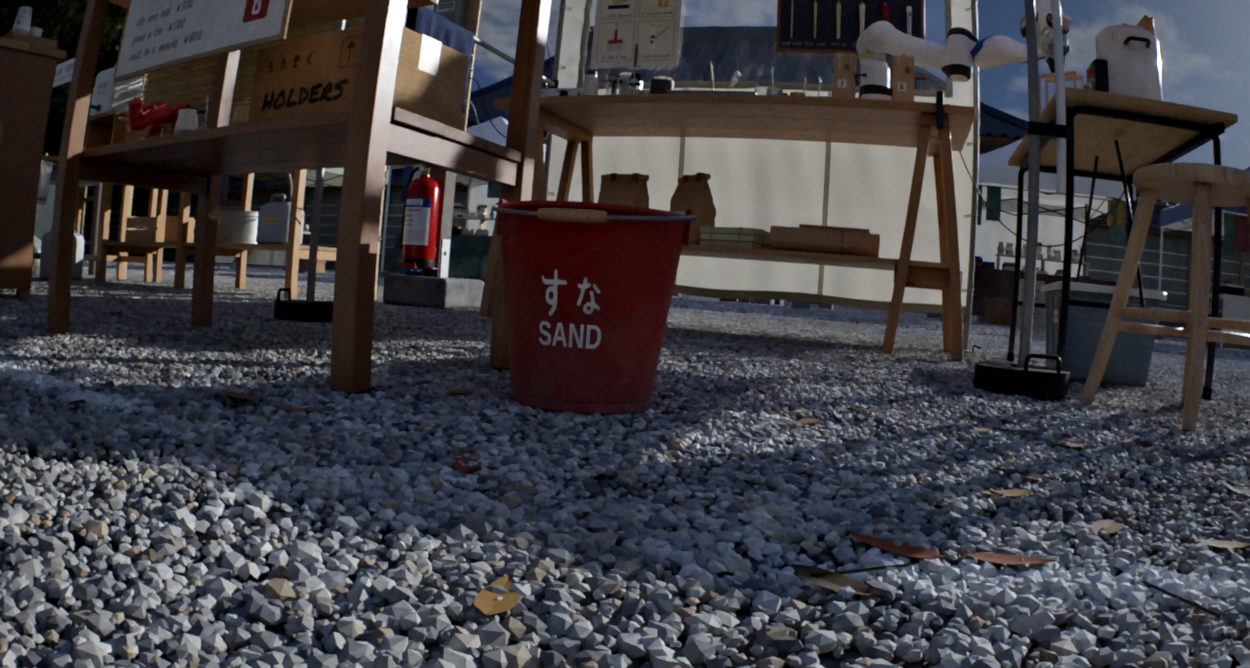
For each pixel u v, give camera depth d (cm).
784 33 304.1
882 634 34.0
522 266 90.6
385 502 48.4
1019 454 80.5
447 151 106.6
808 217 309.9
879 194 300.3
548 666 29.8
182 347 117.3
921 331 493.6
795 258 259.1
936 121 226.0
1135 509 56.4
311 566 37.3
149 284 376.6
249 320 188.5
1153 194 122.2
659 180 327.3
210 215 153.8
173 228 368.9
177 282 347.6
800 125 271.4
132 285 351.9
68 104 113.4
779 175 312.1
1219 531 48.4
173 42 101.8
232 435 63.3
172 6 102.2
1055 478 66.9
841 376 157.0
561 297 88.8
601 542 45.7
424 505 50.2
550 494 56.3
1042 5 219.7
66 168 113.6
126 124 389.3
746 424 93.0
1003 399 132.6
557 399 91.1
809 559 46.8
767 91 249.3
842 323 525.0
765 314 579.4
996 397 138.1
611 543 44.9
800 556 47.2
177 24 101.6
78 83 112.5
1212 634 30.9
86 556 31.5
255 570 34.6
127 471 47.3
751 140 313.2
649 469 67.0
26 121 185.5
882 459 75.7
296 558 37.8
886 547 47.0
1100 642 34.6
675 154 324.0
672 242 93.2
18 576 26.4
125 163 127.2
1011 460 77.3
